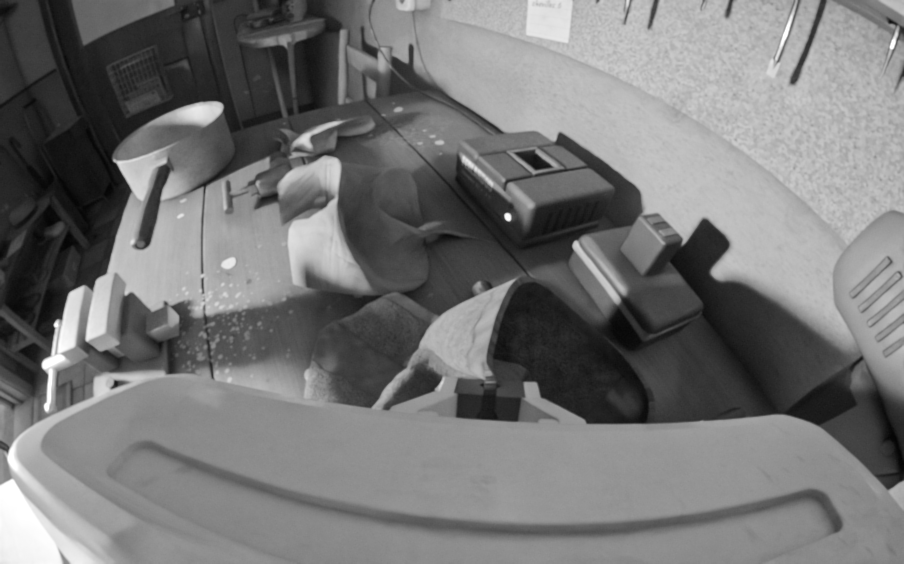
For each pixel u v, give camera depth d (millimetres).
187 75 1525
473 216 358
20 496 140
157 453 57
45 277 982
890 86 60
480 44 426
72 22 747
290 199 328
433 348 221
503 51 394
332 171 325
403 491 56
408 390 223
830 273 164
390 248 279
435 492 56
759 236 216
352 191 322
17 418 759
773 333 227
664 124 256
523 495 55
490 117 497
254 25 925
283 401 86
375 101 548
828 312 171
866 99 82
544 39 307
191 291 287
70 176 1299
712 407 235
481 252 327
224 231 338
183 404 75
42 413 813
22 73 733
